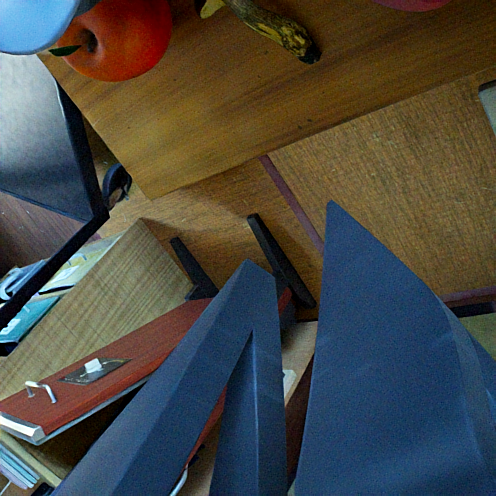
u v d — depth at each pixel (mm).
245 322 108
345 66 222
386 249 66
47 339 1366
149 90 306
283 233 1312
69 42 241
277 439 99
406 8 143
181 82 288
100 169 1595
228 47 254
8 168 1528
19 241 2310
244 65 256
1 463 1306
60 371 1260
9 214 2190
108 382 1021
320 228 1224
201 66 272
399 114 904
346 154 1043
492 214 893
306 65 234
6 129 1392
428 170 939
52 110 1216
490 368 65
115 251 1554
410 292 53
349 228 83
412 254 1097
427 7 138
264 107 266
